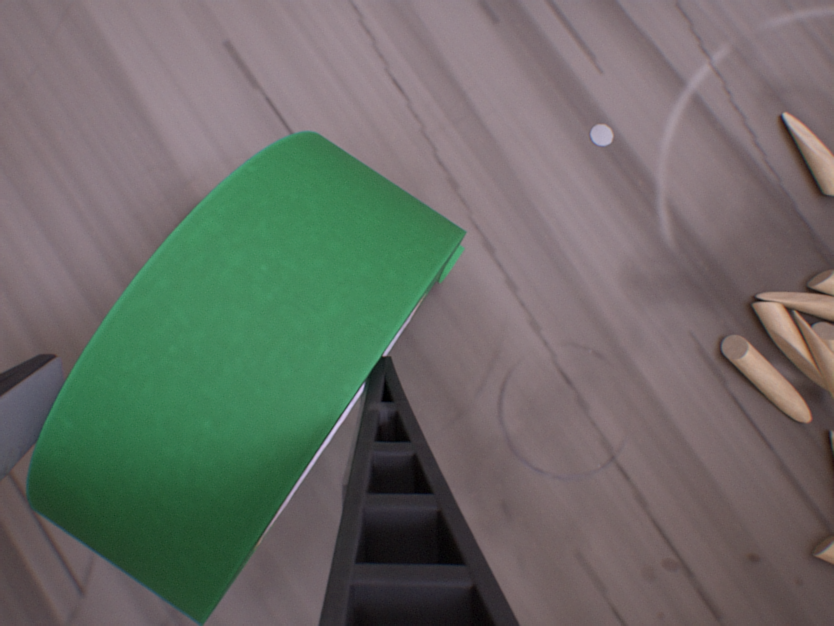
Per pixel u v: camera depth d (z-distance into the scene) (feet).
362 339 0.444
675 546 0.831
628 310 0.879
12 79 0.865
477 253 0.876
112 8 0.893
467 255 0.874
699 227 0.907
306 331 0.438
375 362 0.440
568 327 0.869
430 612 0.274
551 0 0.949
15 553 0.770
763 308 0.868
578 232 0.892
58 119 0.861
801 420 0.860
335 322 0.444
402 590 0.271
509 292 0.870
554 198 0.898
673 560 0.828
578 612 0.809
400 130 0.897
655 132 0.926
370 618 0.276
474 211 0.885
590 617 0.809
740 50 0.959
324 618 0.250
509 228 0.885
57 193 0.845
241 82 0.890
